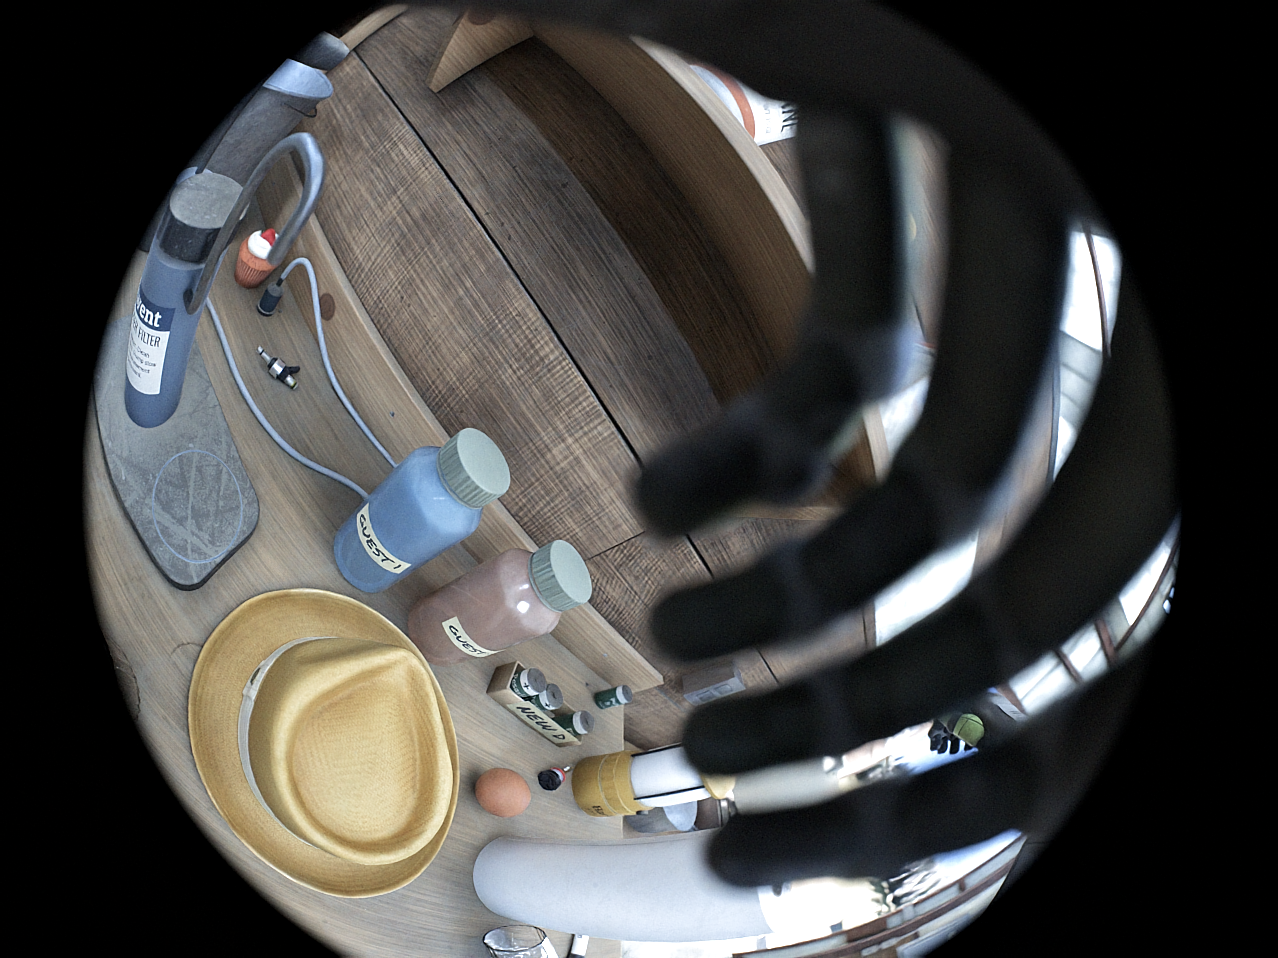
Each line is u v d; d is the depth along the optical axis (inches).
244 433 7.85
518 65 7.40
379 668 7.14
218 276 5.87
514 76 7.81
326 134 6.99
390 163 9.45
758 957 28.03
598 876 6.19
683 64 4.47
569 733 15.21
